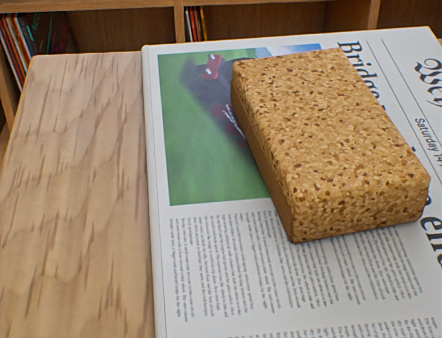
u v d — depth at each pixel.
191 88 0.387
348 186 0.282
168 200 0.319
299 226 0.287
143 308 0.283
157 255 0.294
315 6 1.707
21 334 0.275
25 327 0.277
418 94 0.379
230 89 0.386
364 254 0.292
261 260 0.290
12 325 0.278
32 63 0.426
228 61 0.407
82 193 0.336
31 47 1.351
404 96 0.378
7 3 1.255
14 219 0.323
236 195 0.321
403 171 0.289
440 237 0.299
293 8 1.708
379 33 0.429
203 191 0.323
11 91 1.410
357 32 0.431
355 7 1.411
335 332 0.263
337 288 0.279
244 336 0.262
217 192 0.322
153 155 0.344
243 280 0.282
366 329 0.263
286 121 0.316
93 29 1.717
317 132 0.309
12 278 0.296
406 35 0.427
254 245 0.297
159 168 0.336
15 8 1.258
